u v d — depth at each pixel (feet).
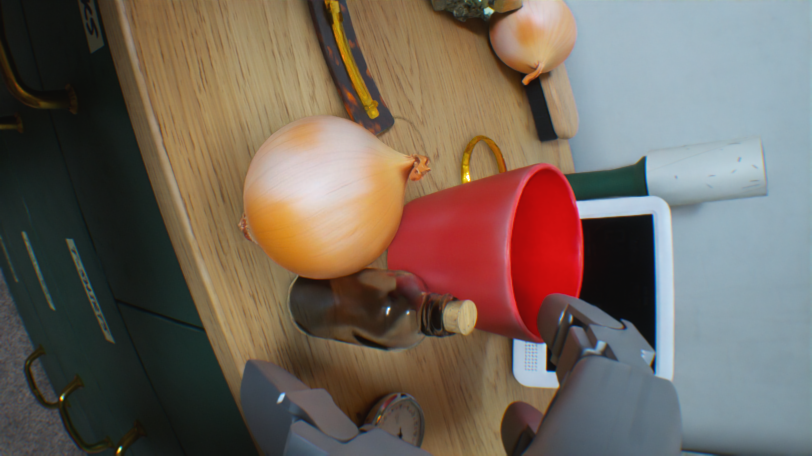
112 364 1.512
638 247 1.268
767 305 1.550
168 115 0.817
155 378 1.258
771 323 1.547
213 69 0.890
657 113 1.713
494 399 1.326
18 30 1.292
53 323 1.981
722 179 1.218
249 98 0.933
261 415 0.495
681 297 1.773
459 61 1.435
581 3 1.807
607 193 1.498
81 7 0.966
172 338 1.085
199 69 0.870
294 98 1.005
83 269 1.397
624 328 0.600
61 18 1.052
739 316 1.627
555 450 0.338
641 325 1.216
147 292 1.102
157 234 0.978
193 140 0.842
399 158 0.817
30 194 1.611
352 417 0.969
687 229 1.716
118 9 0.788
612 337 0.545
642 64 1.711
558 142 1.835
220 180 0.865
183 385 1.134
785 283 1.496
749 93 1.482
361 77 1.110
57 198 1.389
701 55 1.565
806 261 1.437
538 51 1.403
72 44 1.038
